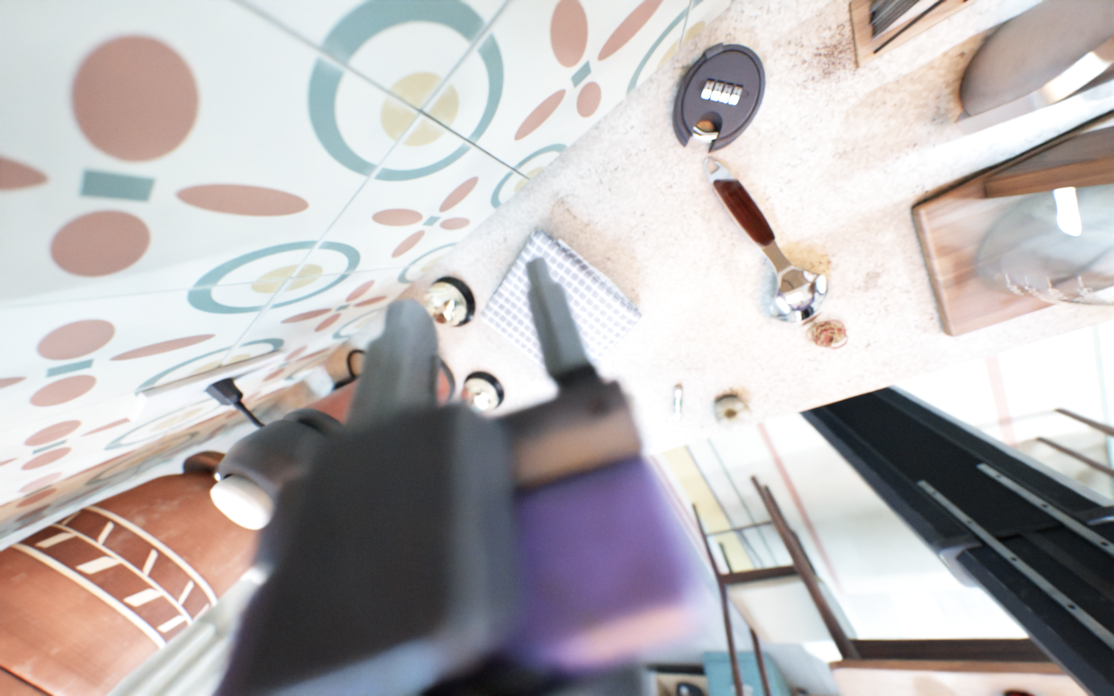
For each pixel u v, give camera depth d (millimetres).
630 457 58
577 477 57
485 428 52
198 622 1172
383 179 198
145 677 1015
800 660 1924
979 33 228
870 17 235
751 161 292
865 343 333
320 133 143
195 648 1150
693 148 299
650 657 2367
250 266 201
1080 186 200
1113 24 168
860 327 328
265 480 262
